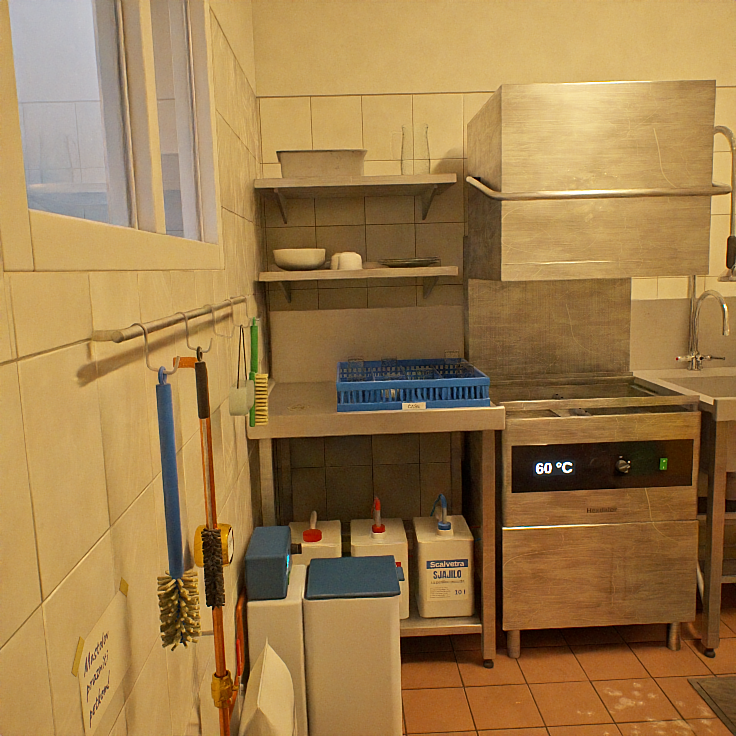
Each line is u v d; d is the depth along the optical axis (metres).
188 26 1.667
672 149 2.069
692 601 2.274
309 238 2.745
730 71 2.713
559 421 2.173
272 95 2.664
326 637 1.849
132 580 0.974
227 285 1.860
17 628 0.638
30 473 0.676
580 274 2.111
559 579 2.246
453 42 2.661
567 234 2.093
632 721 1.980
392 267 2.478
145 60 1.154
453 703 2.084
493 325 2.699
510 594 2.247
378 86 2.673
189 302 1.394
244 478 2.040
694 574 2.261
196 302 1.462
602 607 2.265
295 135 2.688
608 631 2.462
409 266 2.439
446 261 2.776
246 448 2.100
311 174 2.378
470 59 2.672
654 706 2.041
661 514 2.228
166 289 1.217
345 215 2.737
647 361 2.838
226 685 1.328
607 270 2.112
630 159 2.069
